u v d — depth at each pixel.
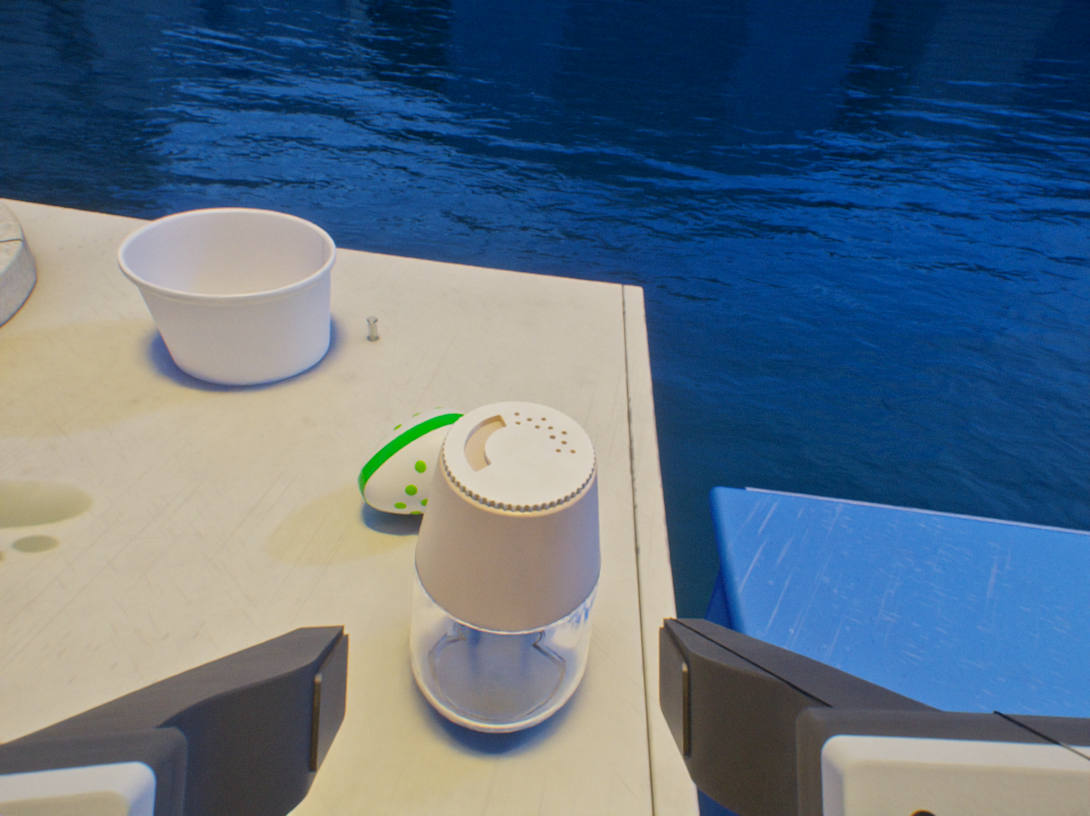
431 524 0.196
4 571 0.273
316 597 0.273
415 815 0.219
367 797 0.222
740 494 0.513
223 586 0.274
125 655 0.251
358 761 0.229
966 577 0.477
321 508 0.308
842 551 0.481
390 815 0.219
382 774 0.227
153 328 0.399
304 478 0.321
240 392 0.363
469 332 0.431
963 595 0.465
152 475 0.314
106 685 0.243
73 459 0.318
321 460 0.331
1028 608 0.463
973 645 0.436
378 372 0.389
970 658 0.428
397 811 0.220
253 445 0.334
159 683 0.110
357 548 0.293
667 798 0.230
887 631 0.435
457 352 0.413
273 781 0.112
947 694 0.408
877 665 0.416
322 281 0.363
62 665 0.247
